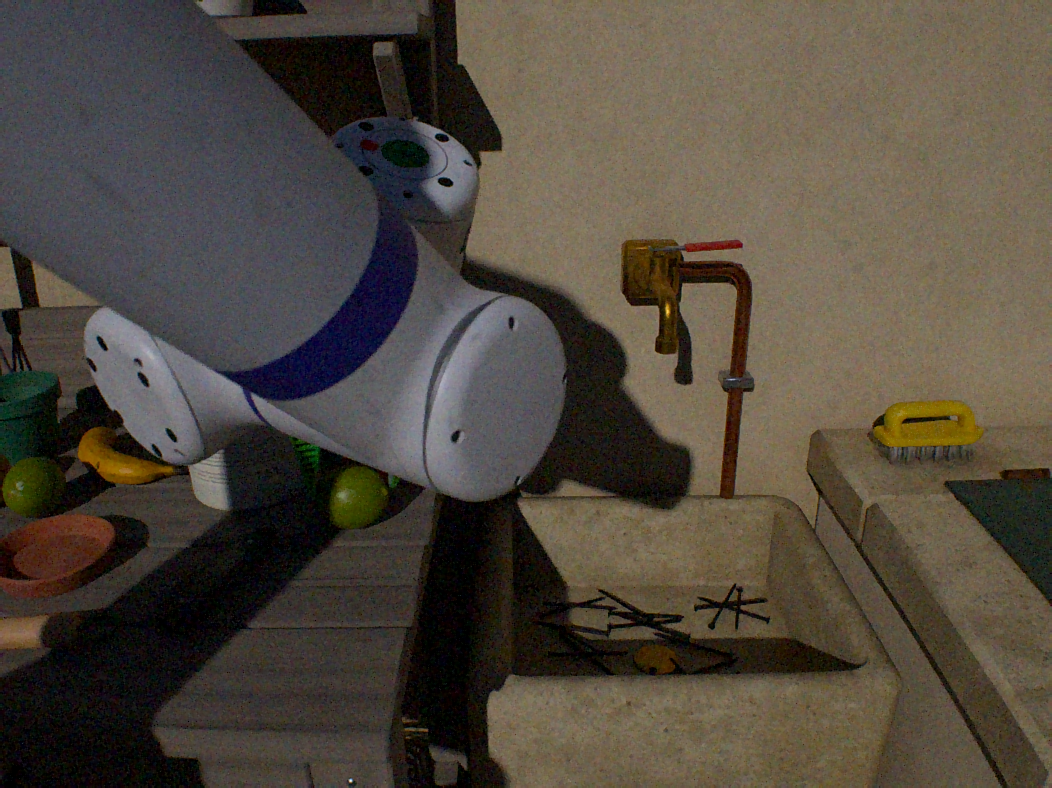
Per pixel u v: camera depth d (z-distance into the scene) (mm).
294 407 327
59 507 835
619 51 948
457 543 1118
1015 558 797
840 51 945
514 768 819
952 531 860
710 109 971
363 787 588
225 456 798
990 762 677
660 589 1153
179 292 256
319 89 964
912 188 1004
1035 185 999
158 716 559
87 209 223
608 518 1125
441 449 343
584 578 1161
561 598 1136
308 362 299
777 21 934
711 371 1096
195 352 290
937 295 1055
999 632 699
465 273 1047
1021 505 892
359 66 955
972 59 944
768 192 1007
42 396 897
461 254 540
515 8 931
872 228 1023
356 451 372
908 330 1073
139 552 756
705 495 1141
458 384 338
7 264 1043
